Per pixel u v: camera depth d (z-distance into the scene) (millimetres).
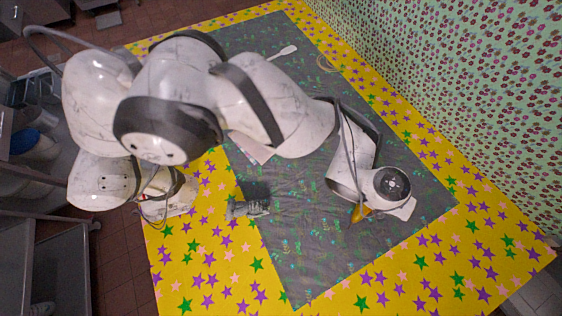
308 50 1095
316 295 598
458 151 808
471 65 651
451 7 633
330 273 623
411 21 760
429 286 605
